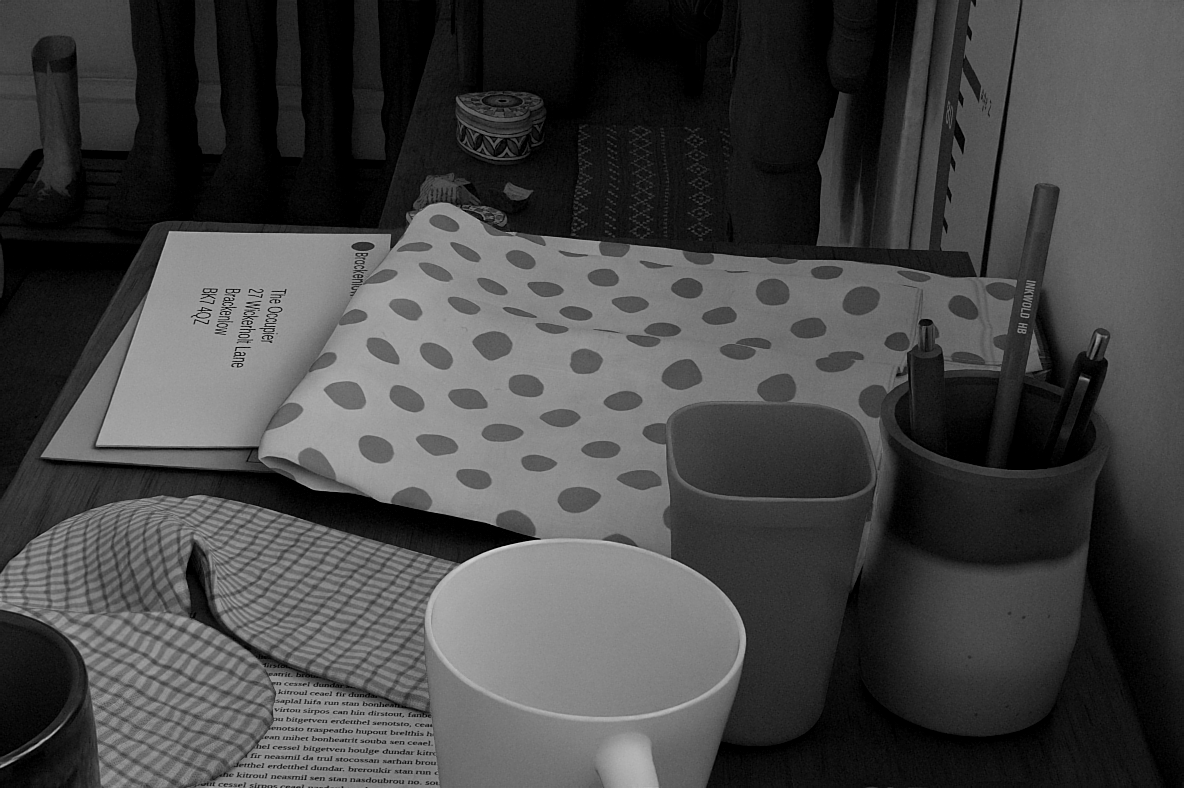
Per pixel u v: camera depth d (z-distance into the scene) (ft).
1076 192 2.935
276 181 10.032
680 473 2.153
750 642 2.066
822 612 2.058
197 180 10.223
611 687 1.933
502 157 6.750
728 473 2.185
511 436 2.636
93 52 10.442
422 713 2.185
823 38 4.410
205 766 2.070
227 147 9.851
